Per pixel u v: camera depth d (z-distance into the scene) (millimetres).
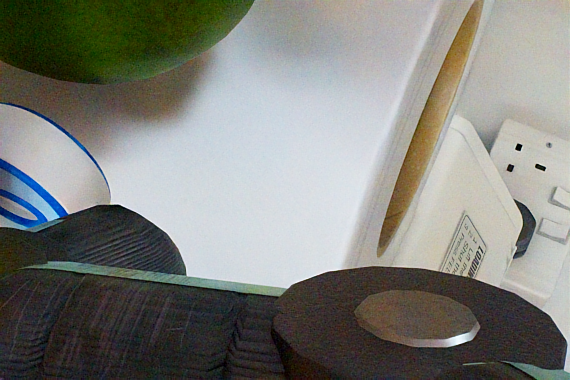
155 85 229
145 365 73
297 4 222
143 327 75
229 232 237
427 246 515
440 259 526
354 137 218
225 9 184
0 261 85
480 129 856
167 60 187
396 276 85
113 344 74
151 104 231
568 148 812
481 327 76
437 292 82
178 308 76
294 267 235
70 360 73
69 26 172
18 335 75
